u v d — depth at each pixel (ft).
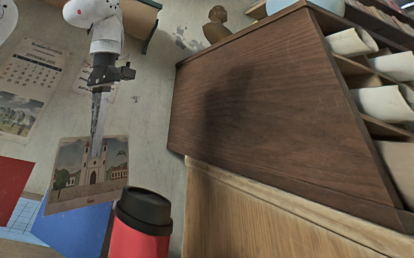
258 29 1.517
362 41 1.064
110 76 1.170
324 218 0.726
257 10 3.883
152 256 0.679
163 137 2.187
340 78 0.918
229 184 1.161
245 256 0.947
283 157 0.992
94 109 1.206
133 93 2.337
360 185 0.713
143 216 0.737
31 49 2.184
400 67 1.114
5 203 1.100
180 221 1.834
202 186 1.380
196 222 1.306
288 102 1.077
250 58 1.476
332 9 1.735
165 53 2.824
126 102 2.251
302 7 1.224
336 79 0.910
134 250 0.681
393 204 0.634
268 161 1.054
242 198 1.074
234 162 1.251
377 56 1.375
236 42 1.707
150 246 0.690
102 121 1.150
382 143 0.799
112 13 1.263
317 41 1.059
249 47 1.532
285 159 0.979
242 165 1.189
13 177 1.164
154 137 2.153
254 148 1.159
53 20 2.480
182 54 2.926
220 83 1.693
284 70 1.175
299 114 1.000
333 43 1.093
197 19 3.477
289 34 1.240
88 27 1.445
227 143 1.364
